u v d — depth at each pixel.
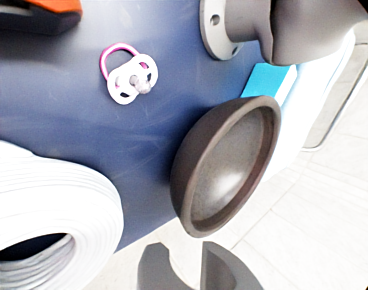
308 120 0.426
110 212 0.158
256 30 0.174
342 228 0.519
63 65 0.133
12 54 0.114
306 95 0.324
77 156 0.168
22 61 0.118
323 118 0.701
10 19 0.081
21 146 0.137
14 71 0.118
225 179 0.341
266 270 0.372
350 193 0.662
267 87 0.282
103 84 0.156
